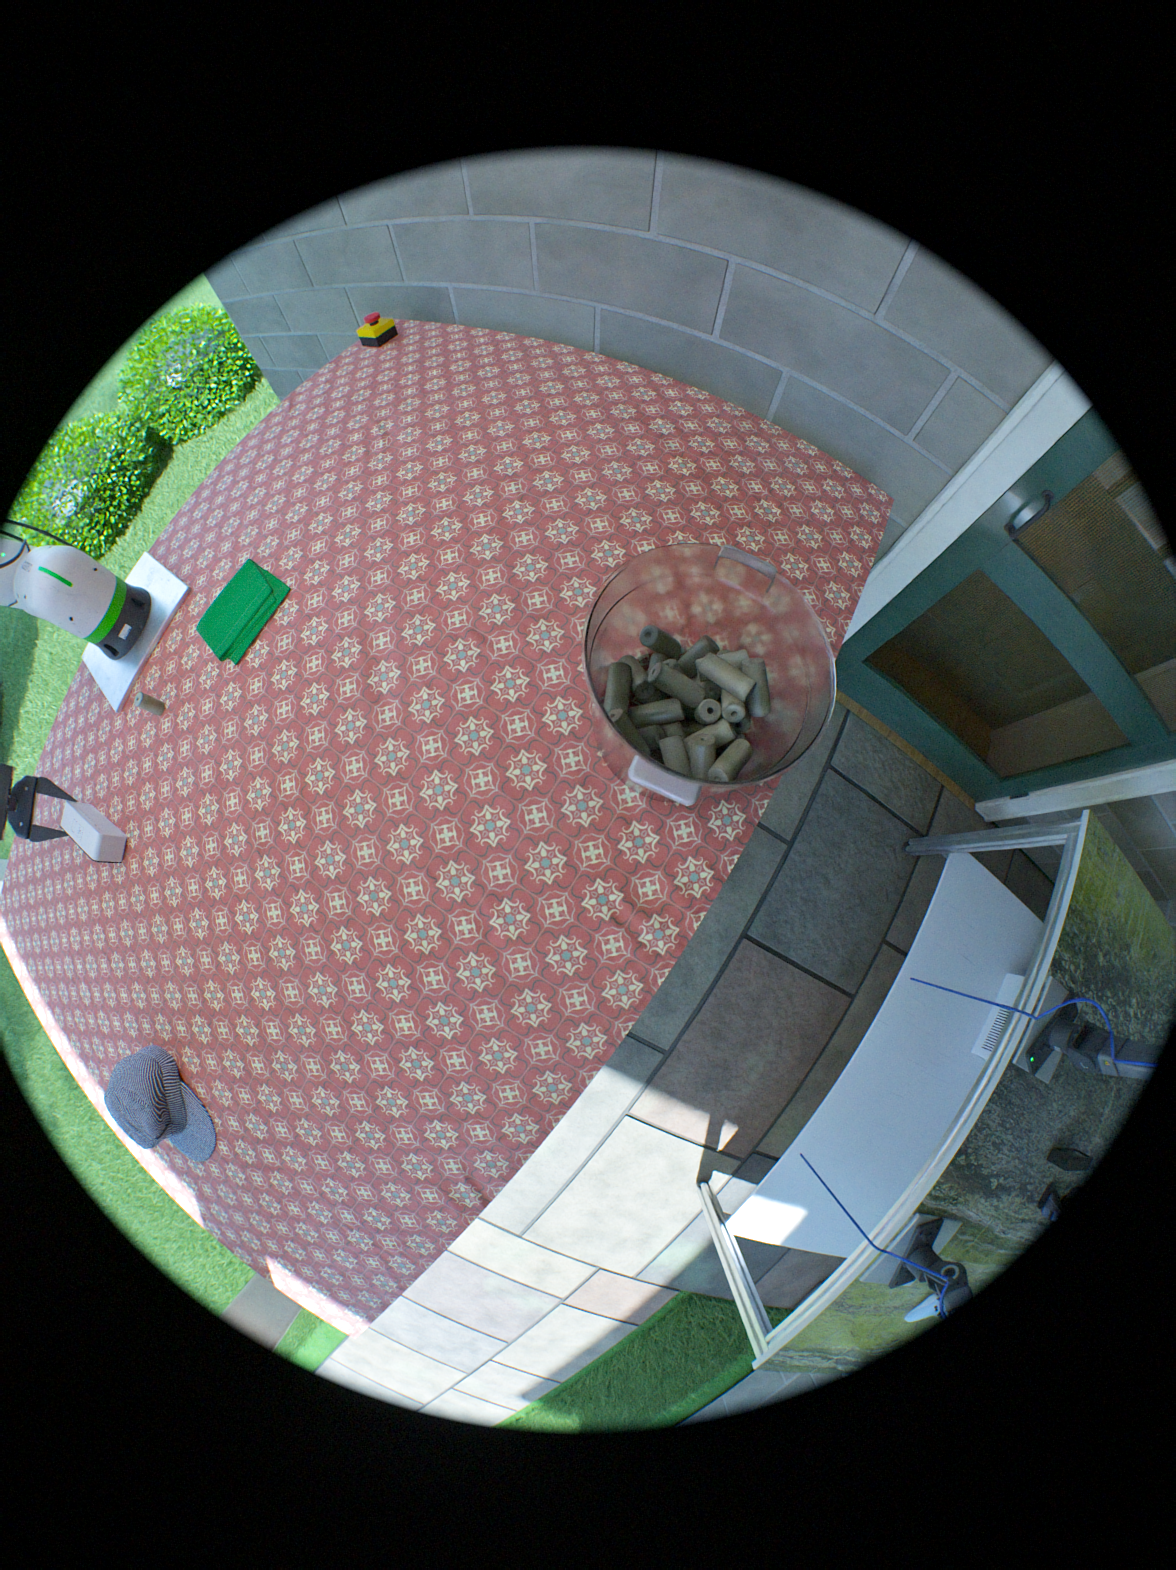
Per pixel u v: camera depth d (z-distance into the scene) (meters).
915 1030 1.086
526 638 0.584
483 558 0.604
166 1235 1.042
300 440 0.663
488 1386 1.000
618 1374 1.007
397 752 0.563
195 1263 1.023
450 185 0.386
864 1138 1.033
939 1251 0.472
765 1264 1.149
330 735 0.567
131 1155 1.134
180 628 0.600
